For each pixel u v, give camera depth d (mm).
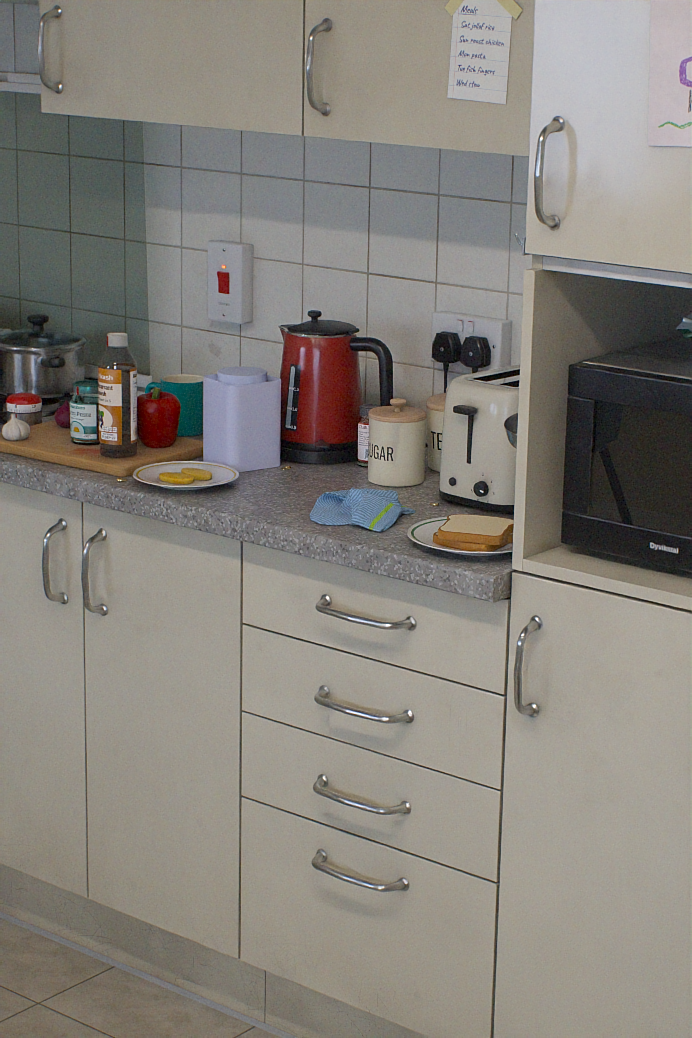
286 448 3603
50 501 3575
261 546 3291
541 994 3111
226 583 3353
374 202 3755
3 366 4034
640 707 2904
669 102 2696
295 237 3884
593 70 2760
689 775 2875
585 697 2959
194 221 4032
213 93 3509
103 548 3516
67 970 3781
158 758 3529
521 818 3071
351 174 3775
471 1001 3199
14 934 3914
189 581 3404
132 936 3756
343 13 3310
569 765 2999
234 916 3487
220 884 3494
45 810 3737
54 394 4036
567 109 2796
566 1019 3090
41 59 3683
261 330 3979
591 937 3033
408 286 3743
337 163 3790
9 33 4248
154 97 3593
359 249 3796
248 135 3908
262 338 3981
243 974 3595
